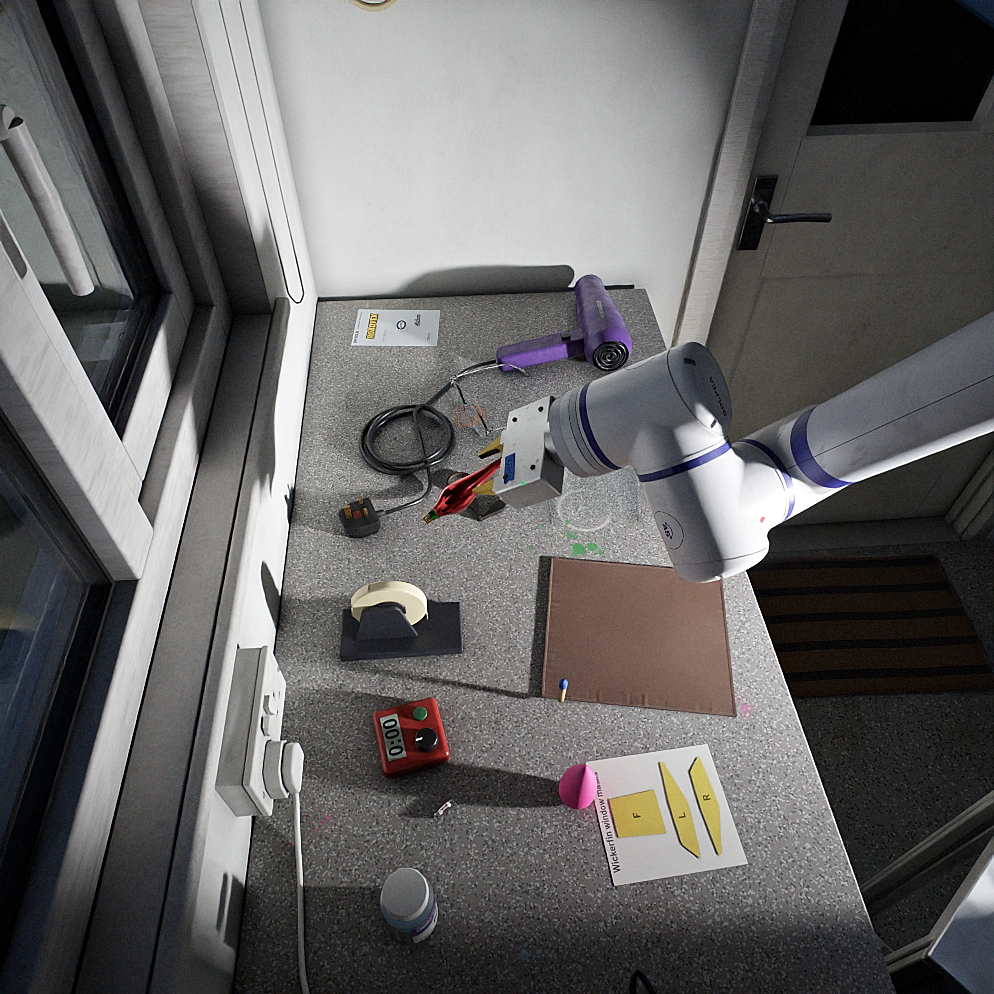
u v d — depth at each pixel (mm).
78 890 547
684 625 970
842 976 724
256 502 831
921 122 1372
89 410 652
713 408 739
